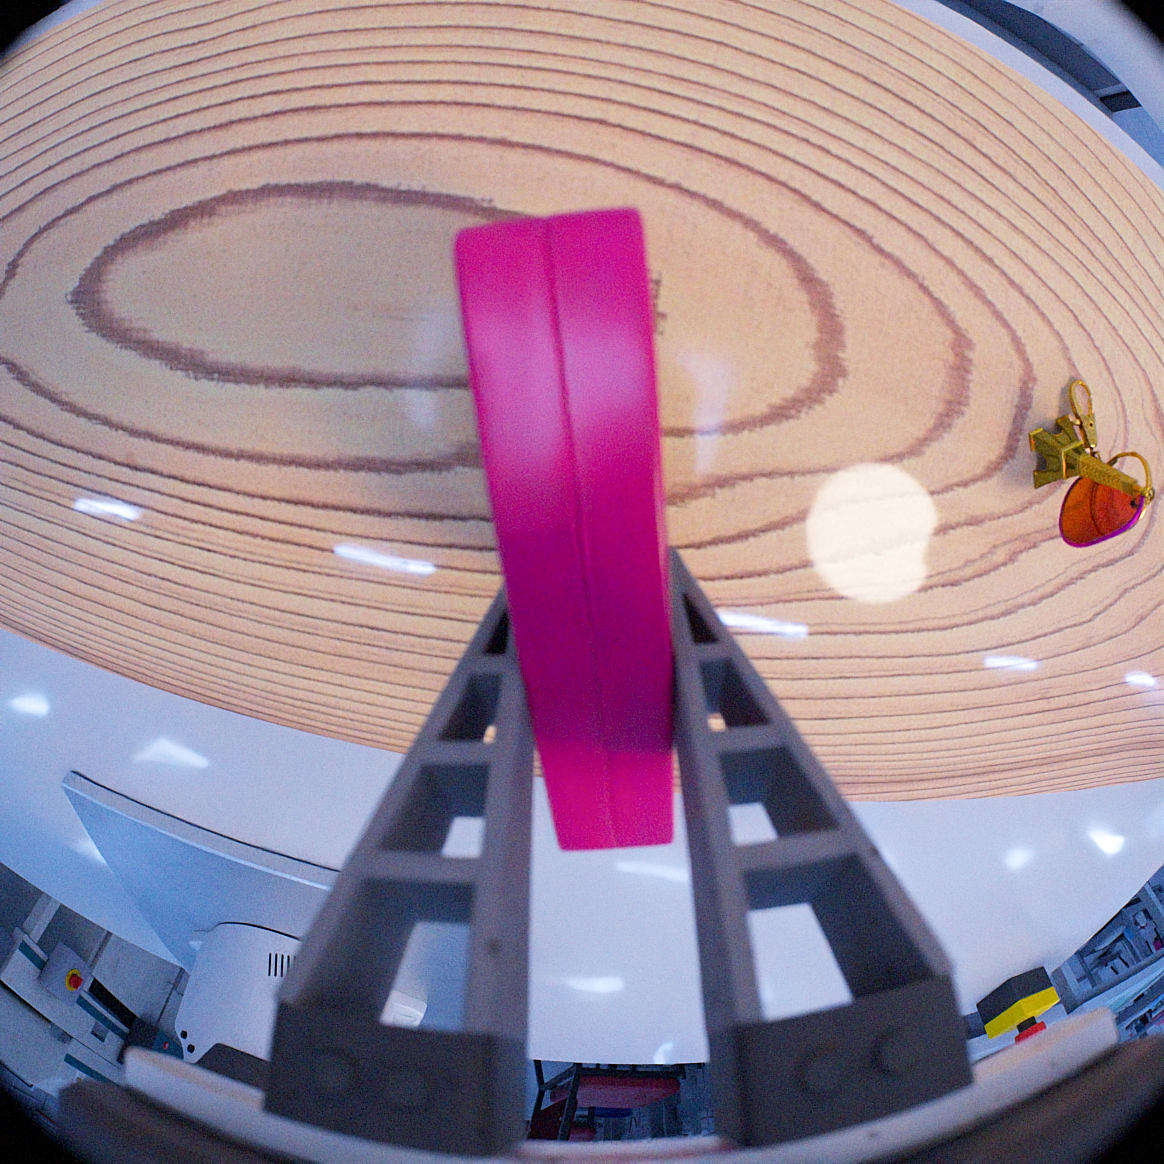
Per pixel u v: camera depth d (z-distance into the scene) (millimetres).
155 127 103
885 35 94
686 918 260
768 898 55
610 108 112
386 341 140
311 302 134
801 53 101
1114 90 466
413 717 195
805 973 304
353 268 130
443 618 177
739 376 144
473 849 233
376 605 175
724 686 75
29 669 201
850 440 151
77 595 176
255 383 143
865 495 158
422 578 171
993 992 392
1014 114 99
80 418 144
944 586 171
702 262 131
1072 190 108
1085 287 122
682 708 67
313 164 116
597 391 55
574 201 124
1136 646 185
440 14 97
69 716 213
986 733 202
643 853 233
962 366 139
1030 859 262
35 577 172
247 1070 183
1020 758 212
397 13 96
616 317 52
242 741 209
